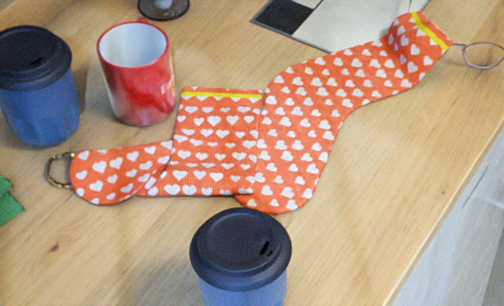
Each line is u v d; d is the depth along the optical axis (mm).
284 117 1111
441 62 1181
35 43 1004
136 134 1095
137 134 1095
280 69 1168
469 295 1629
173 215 1021
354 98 1133
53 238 998
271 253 910
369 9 1240
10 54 993
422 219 1023
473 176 1176
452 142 1096
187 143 1072
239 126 1099
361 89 1143
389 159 1077
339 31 1212
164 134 1096
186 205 1030
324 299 956
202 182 1028
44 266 976
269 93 1136
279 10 1236
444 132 1105
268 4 1243
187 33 1206
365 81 1152
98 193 1033
